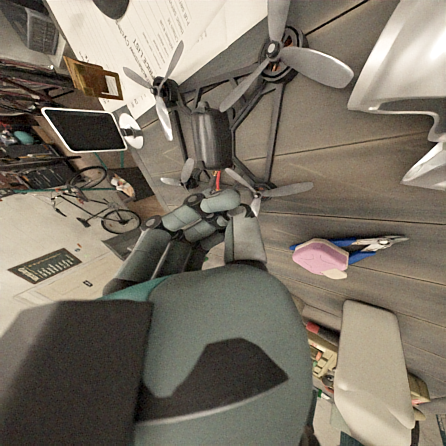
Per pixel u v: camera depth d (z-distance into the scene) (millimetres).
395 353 185
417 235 157
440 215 138
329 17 106
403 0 60
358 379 171
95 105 1608
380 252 188
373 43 103
